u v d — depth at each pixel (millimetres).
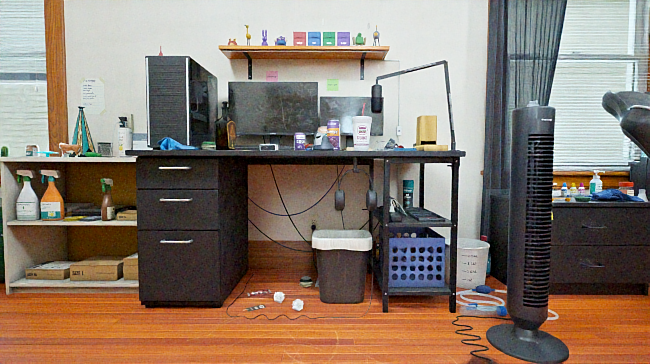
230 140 1566
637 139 1131
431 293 1605
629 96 1373
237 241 1925
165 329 1440
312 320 1527
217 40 2212
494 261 2109
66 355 1244
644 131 1110
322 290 1707
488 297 1798
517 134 1279
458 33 2212
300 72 2223
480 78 2226
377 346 1312
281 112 2089
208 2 2200
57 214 1828
